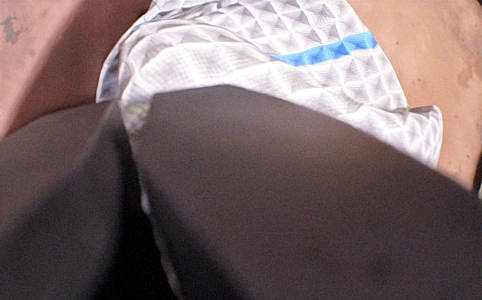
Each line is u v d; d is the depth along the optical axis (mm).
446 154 141
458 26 138
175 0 89
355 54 115
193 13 114
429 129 87
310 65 117
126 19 106
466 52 139
